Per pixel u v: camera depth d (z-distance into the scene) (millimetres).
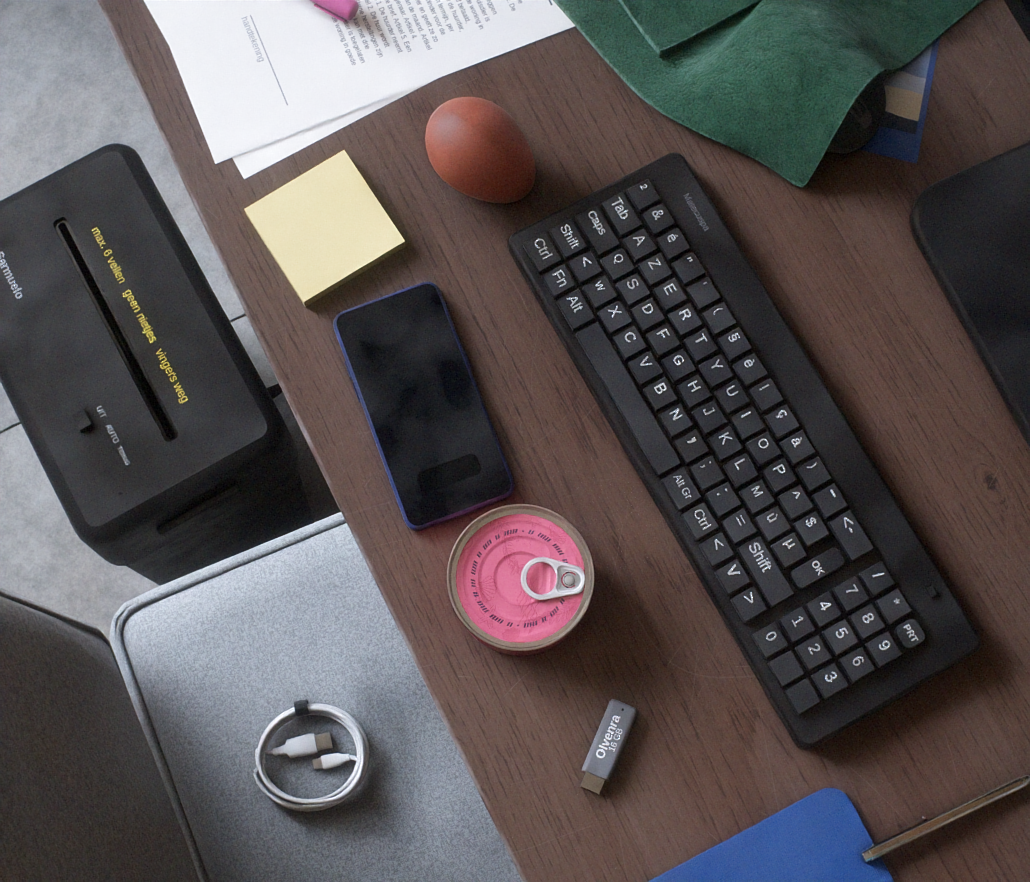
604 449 1029
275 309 1053
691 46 1098
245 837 1232
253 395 1394
